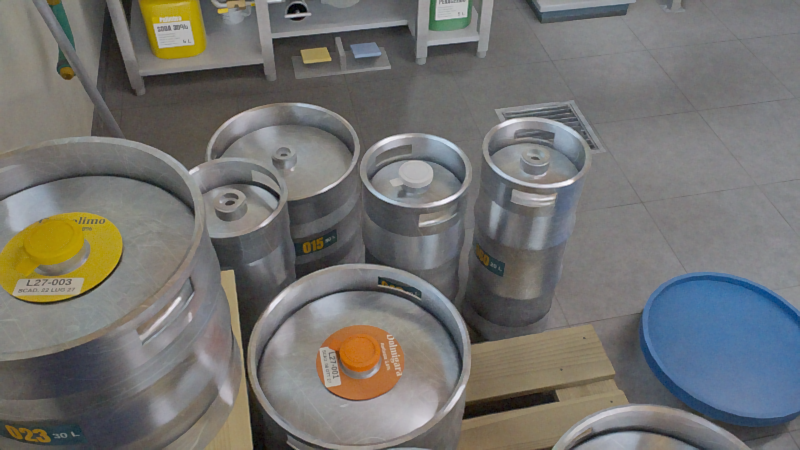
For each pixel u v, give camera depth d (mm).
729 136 2534
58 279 954
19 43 1750
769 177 2390
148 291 956
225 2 2595
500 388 1662
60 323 915
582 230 2210
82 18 2452
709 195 2326
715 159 2448
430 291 1396
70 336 905
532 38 2949
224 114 2575
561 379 1680
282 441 1246
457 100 2653
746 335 1822
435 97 2664
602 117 2597
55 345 831
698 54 2887
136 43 2698
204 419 1101
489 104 2640
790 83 2760
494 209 1622
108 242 1000
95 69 2537
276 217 1447
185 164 2389
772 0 3192
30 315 921
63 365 849
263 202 1541
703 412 1687
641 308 2008
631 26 3025
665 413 1222
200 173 1544
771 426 1766
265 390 1304
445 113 2599
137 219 1042
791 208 2291
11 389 866
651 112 2622
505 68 2799
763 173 2403
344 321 1398
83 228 1017
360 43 2904
